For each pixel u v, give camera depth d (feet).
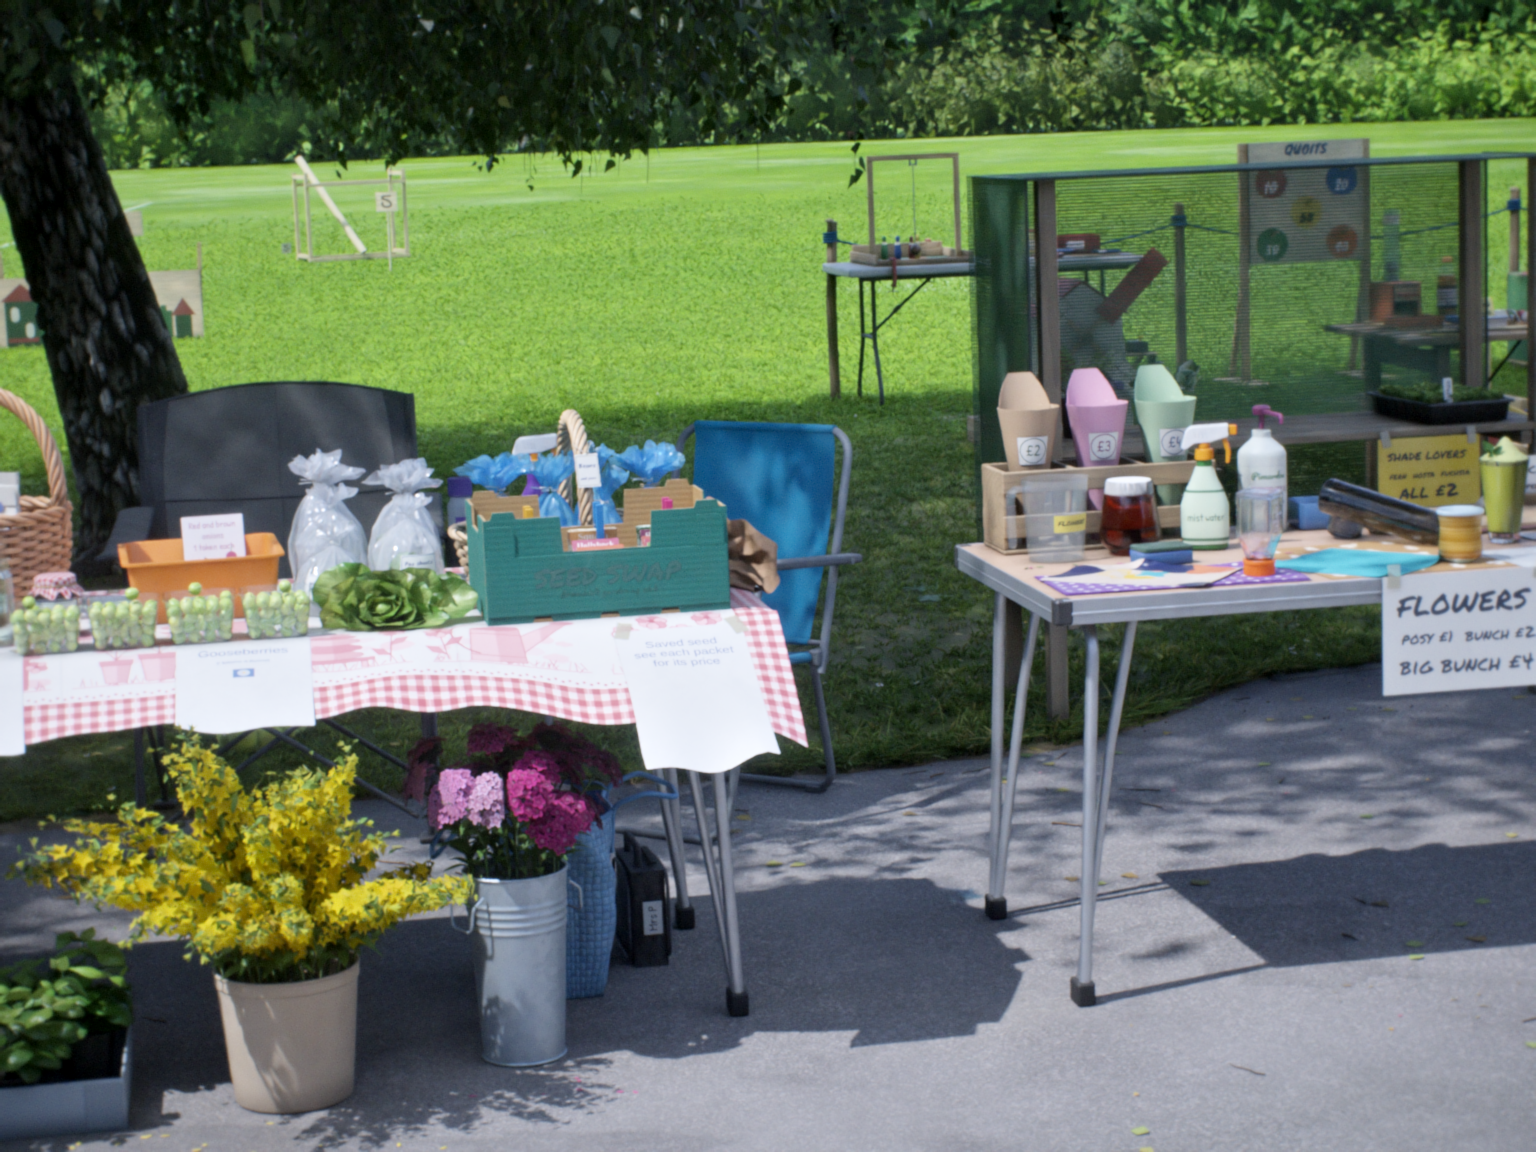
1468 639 16.582
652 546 16.133
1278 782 21.799
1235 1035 16.009
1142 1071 15.481
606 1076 15.746
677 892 18.493
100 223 34.598
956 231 49.296
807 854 20.251
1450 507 16.964
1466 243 25.306
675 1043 16.257
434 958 18.096
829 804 21.674
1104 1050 15.846
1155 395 18.274
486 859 15.777
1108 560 17.480
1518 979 16.802
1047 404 18.069
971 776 22.389
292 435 22.486
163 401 22.329
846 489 21.569
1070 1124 14.726
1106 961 17.471
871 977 17.339
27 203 34.521
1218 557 17.428
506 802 16.208
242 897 14.532
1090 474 17.829
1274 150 50.660
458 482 20.782
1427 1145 14.238
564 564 16.049
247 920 14.595
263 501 22.492
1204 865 19.547
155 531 22.251
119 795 22.894
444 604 16.289
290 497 22.511
